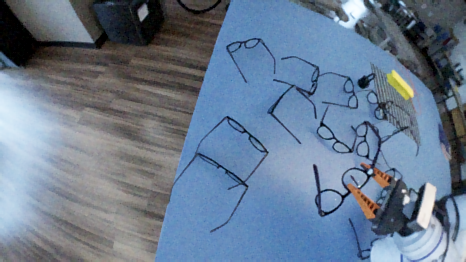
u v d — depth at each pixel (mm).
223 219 348
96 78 1279
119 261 878
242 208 361
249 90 464
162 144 1176
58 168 1002
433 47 2939
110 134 1146
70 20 997
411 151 500
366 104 526
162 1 1396
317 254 340
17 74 1179
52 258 769
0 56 866
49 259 759
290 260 331
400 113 554
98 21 1220
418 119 586
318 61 554
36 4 742
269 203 371
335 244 352
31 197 882
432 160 520
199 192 361
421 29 2640
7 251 638
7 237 690
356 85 550
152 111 1247
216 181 373
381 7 1723
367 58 640
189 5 1741
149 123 1213
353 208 390
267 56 520
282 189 385
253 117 437
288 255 335
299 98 480
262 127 431
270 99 463
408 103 599
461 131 1890
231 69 480
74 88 1222
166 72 1376
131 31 1230
